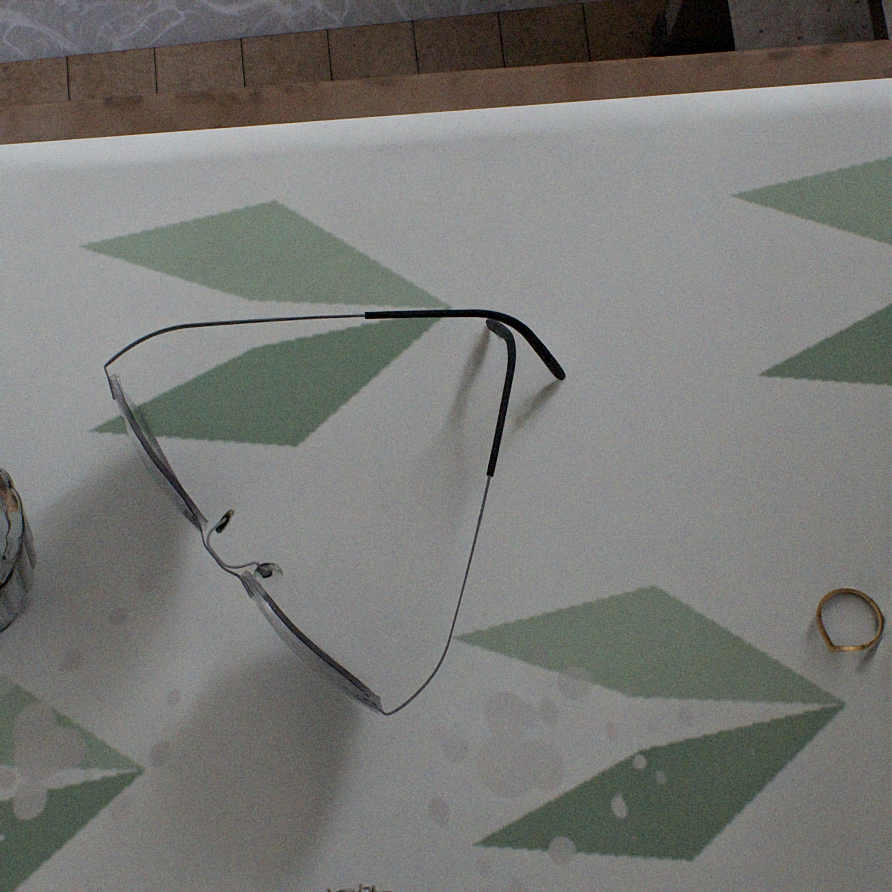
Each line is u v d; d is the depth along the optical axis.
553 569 0.698
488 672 0.687
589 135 0.747
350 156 0.741
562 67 0.755
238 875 0.664
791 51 0.760
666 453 0.712
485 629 0.691
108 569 0.693
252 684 0.683
